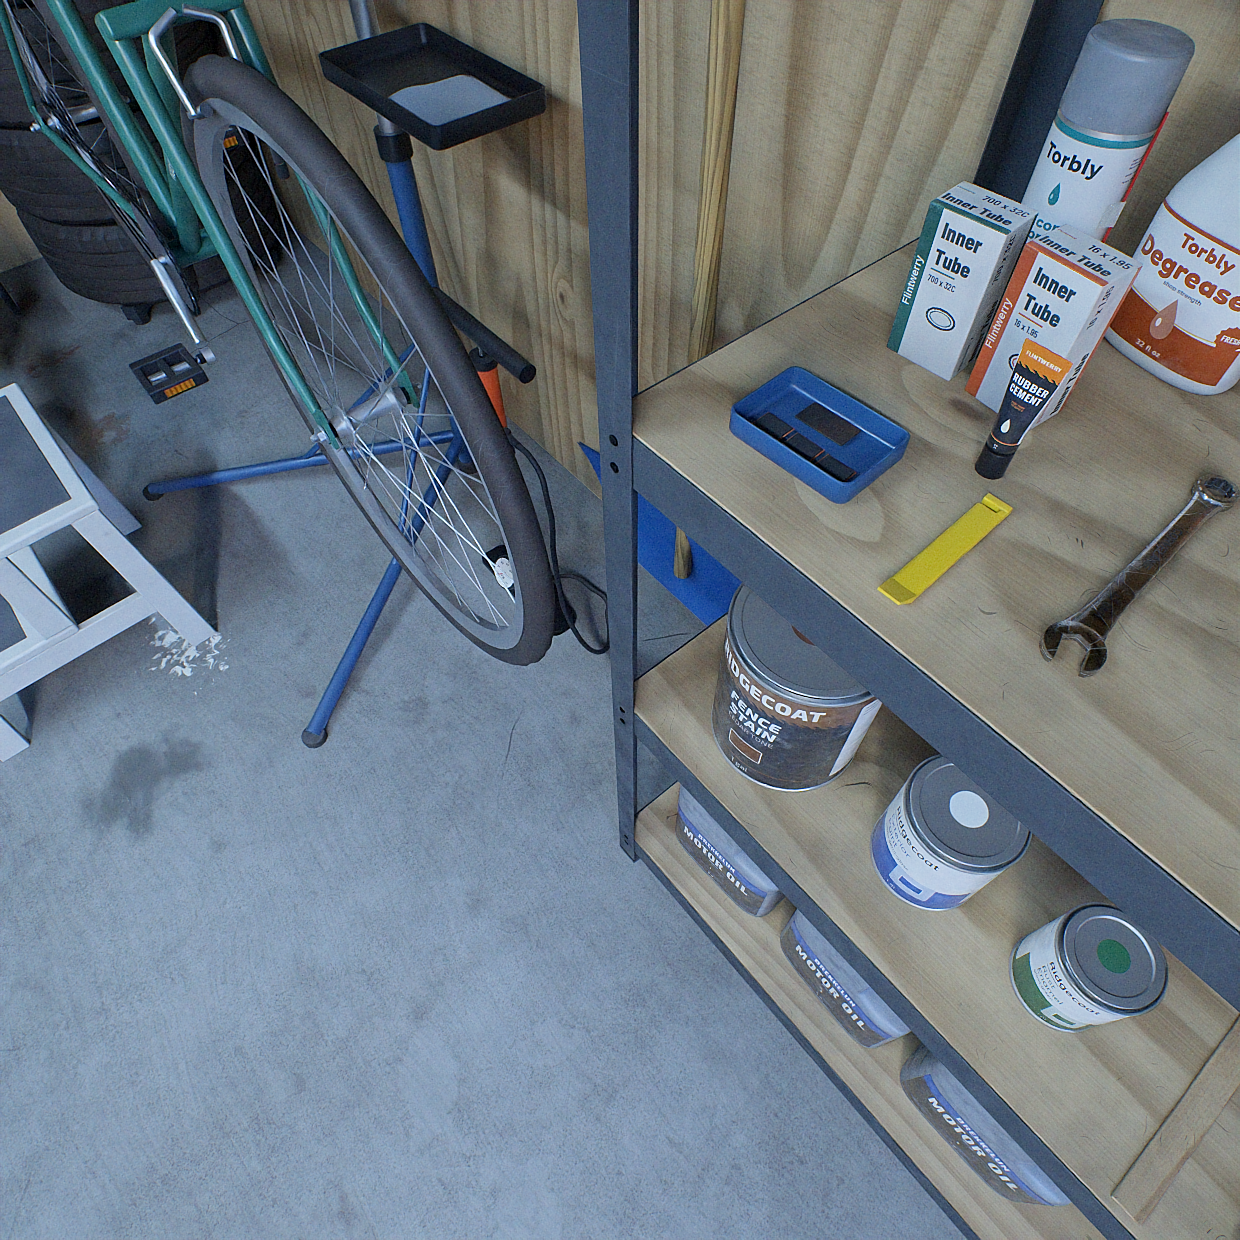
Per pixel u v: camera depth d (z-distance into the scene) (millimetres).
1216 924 350
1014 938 720
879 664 448
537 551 693
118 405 1950
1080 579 456
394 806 1343
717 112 771
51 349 2086
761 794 803
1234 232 475
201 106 678
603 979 1183
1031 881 749
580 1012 1157
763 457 516
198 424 1905
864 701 657
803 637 683
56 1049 1132
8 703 1465
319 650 1526
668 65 919
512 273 1491
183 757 1398
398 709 1450
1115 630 435
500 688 1474
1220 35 526
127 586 1621
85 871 1282
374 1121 1080
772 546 473
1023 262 469
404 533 1696
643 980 1181
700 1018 1151
